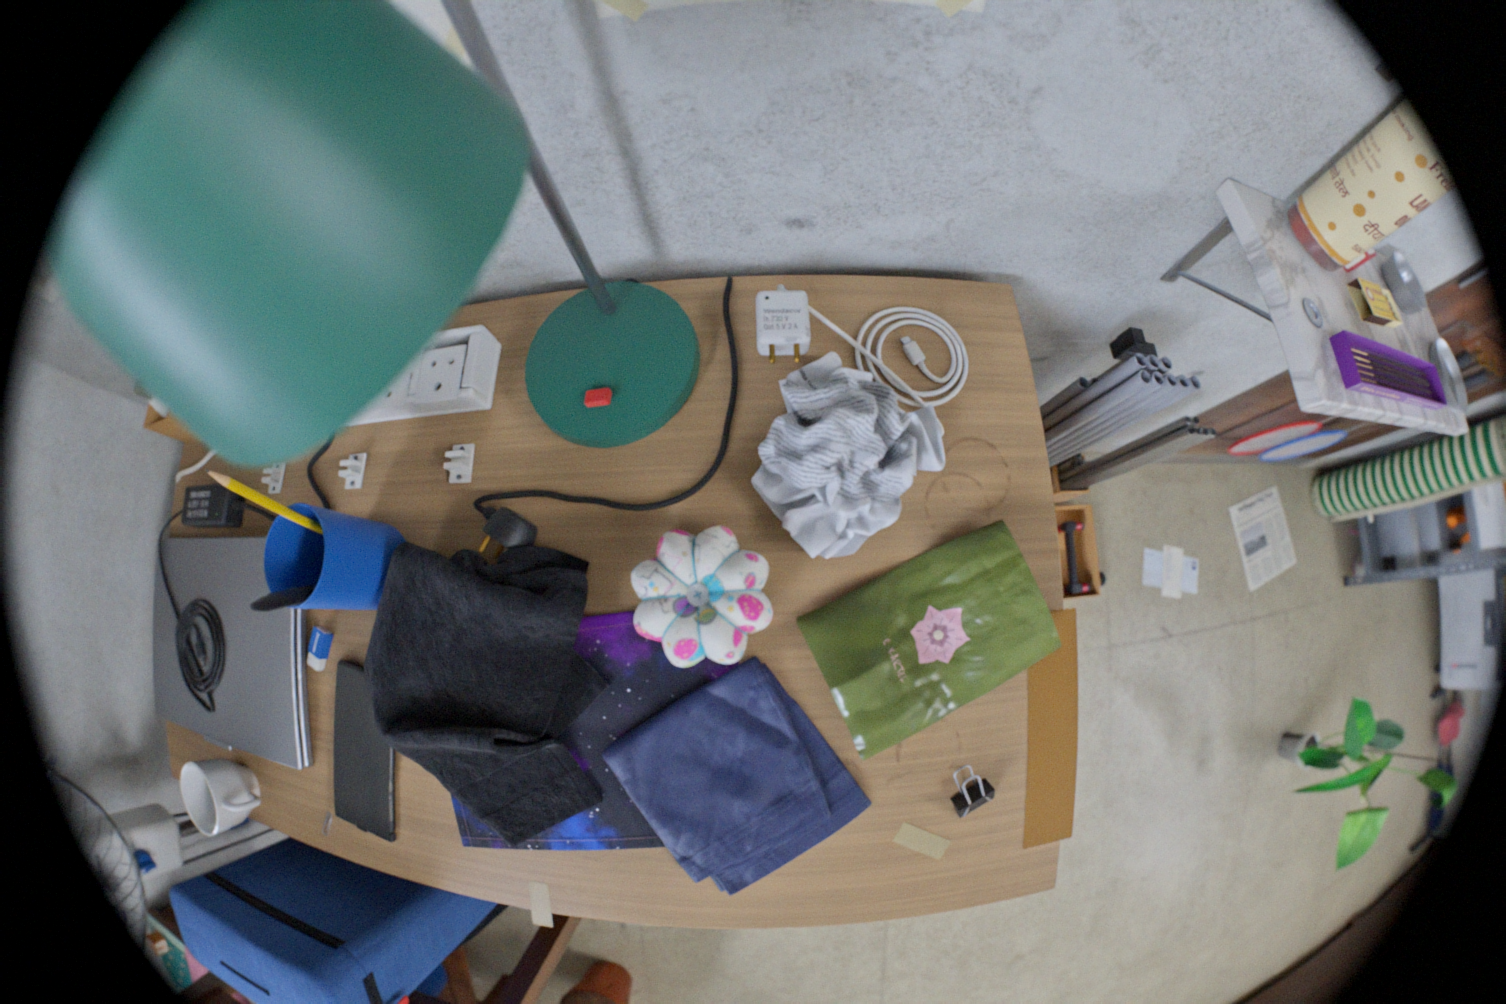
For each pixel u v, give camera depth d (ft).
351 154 0.193
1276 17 0.362
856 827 1.058
